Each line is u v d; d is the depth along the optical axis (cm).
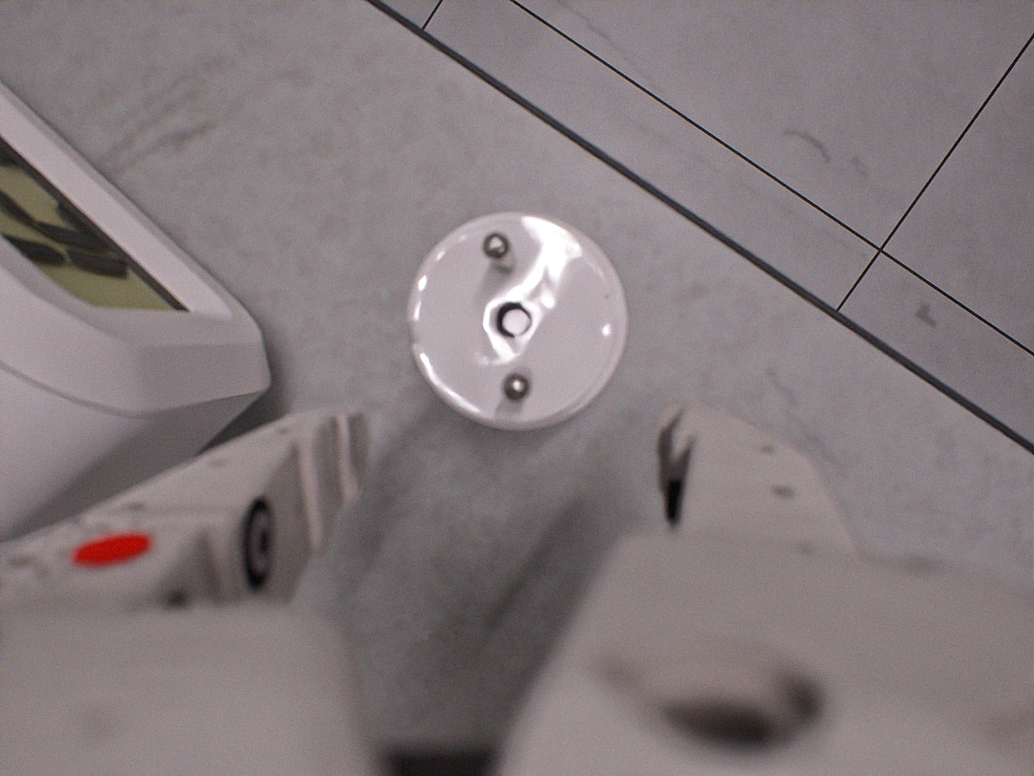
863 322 92.6
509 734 17.3
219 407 13.2
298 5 16.5
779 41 91.2
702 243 16.4
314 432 8.3
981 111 90.5
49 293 9.7
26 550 5.7
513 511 17.0
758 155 92.0
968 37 90.1
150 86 16.8
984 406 92.5
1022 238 91.2
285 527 7.6
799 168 91.9
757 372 16.5
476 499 17.0
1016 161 90.7
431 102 16.5
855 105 91.2
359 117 16.6
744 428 8.1
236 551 6.3
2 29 16.9
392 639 17.3
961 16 90.0
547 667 17.1
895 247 91.9
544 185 16.5
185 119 16.8
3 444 9.4
